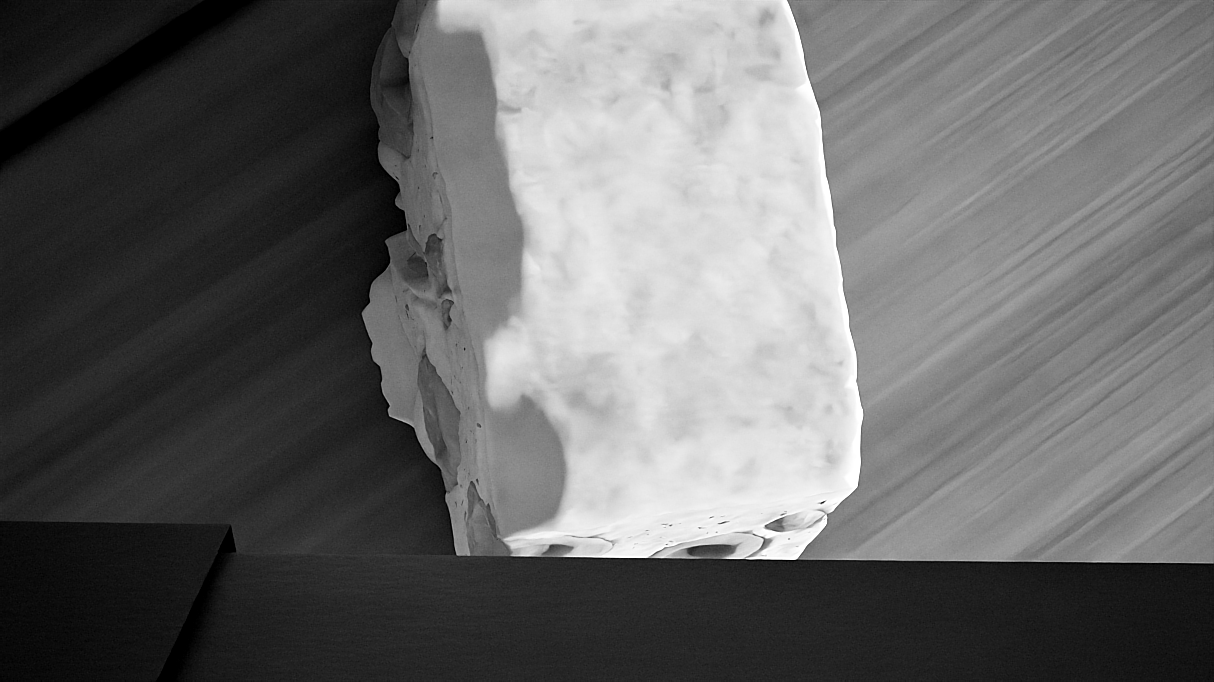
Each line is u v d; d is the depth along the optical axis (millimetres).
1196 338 285
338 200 269
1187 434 285
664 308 251
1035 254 282
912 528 280
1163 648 83
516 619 85
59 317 265
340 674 80
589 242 249
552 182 249
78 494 265
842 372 253
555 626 84
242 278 268
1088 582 89
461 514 263
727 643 83
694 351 251
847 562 90
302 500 269
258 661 81
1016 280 281
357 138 269
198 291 267
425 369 260
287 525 269
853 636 84
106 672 77
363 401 270
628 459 249
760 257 252
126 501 266
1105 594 88
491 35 249
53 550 88
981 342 281
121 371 266
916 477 280
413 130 254
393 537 271
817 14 277
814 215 253
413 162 257
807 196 253
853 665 81
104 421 266
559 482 249
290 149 268
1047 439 282
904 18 279
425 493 271
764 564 90
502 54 249
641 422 250
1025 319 282
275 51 268
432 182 250
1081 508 283
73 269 265
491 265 248
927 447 280
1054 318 282
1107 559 284
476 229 249
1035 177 282
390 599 86
